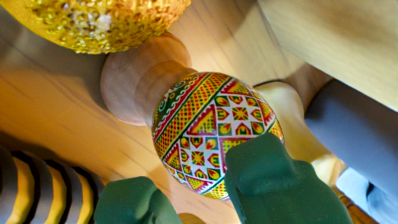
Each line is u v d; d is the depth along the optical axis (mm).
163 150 144
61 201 155
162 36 170
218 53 205
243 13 201
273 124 138
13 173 134
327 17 161
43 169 148
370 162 253
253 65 226
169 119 139
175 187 245
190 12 182
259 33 215
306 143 228
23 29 144
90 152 192
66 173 160
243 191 101
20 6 118
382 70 163
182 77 150
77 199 158
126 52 164
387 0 125
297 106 252
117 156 203
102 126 188
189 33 188
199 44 195
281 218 90
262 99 143
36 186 145
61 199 156
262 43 221
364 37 153
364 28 147
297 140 229
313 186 97
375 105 259
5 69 148
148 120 162
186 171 139
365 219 210
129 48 149
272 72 239
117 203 107
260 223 92
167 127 140
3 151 136
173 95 142
